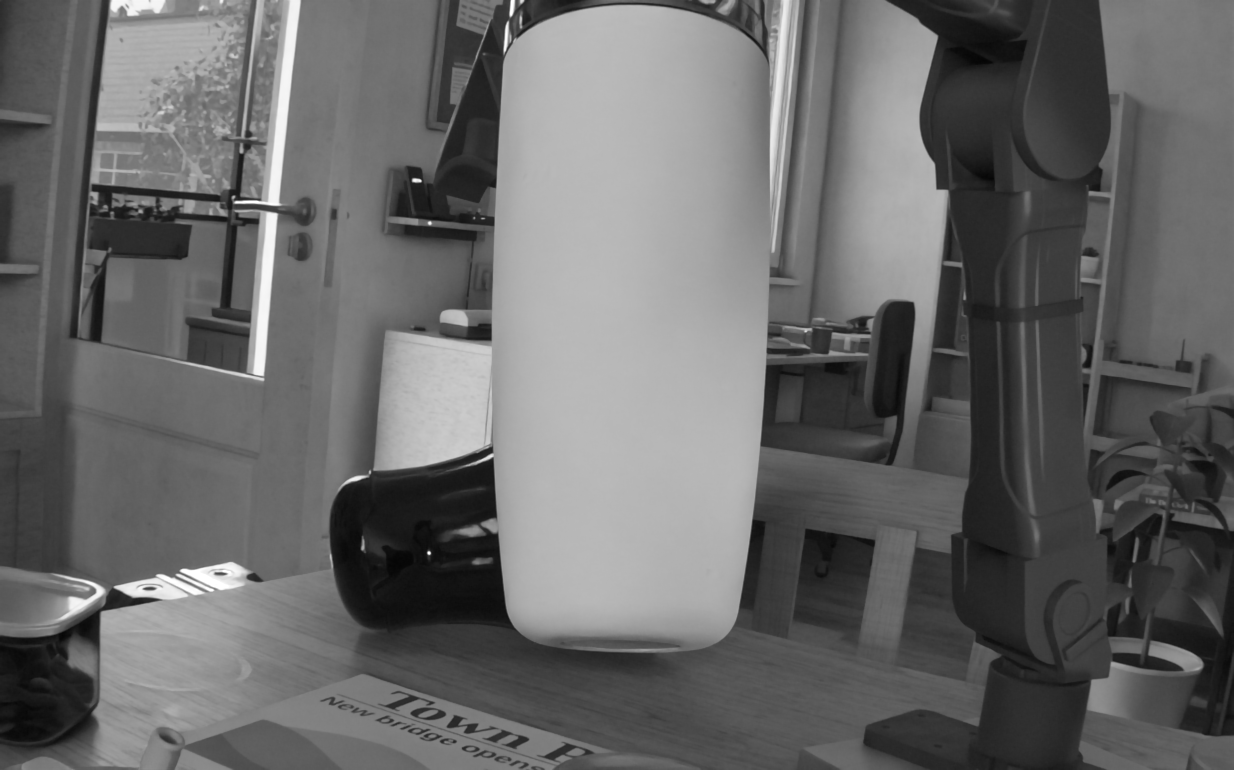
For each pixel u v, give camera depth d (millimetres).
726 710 913
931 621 4230
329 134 2420
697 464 371
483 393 3747
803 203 6354
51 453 2907
